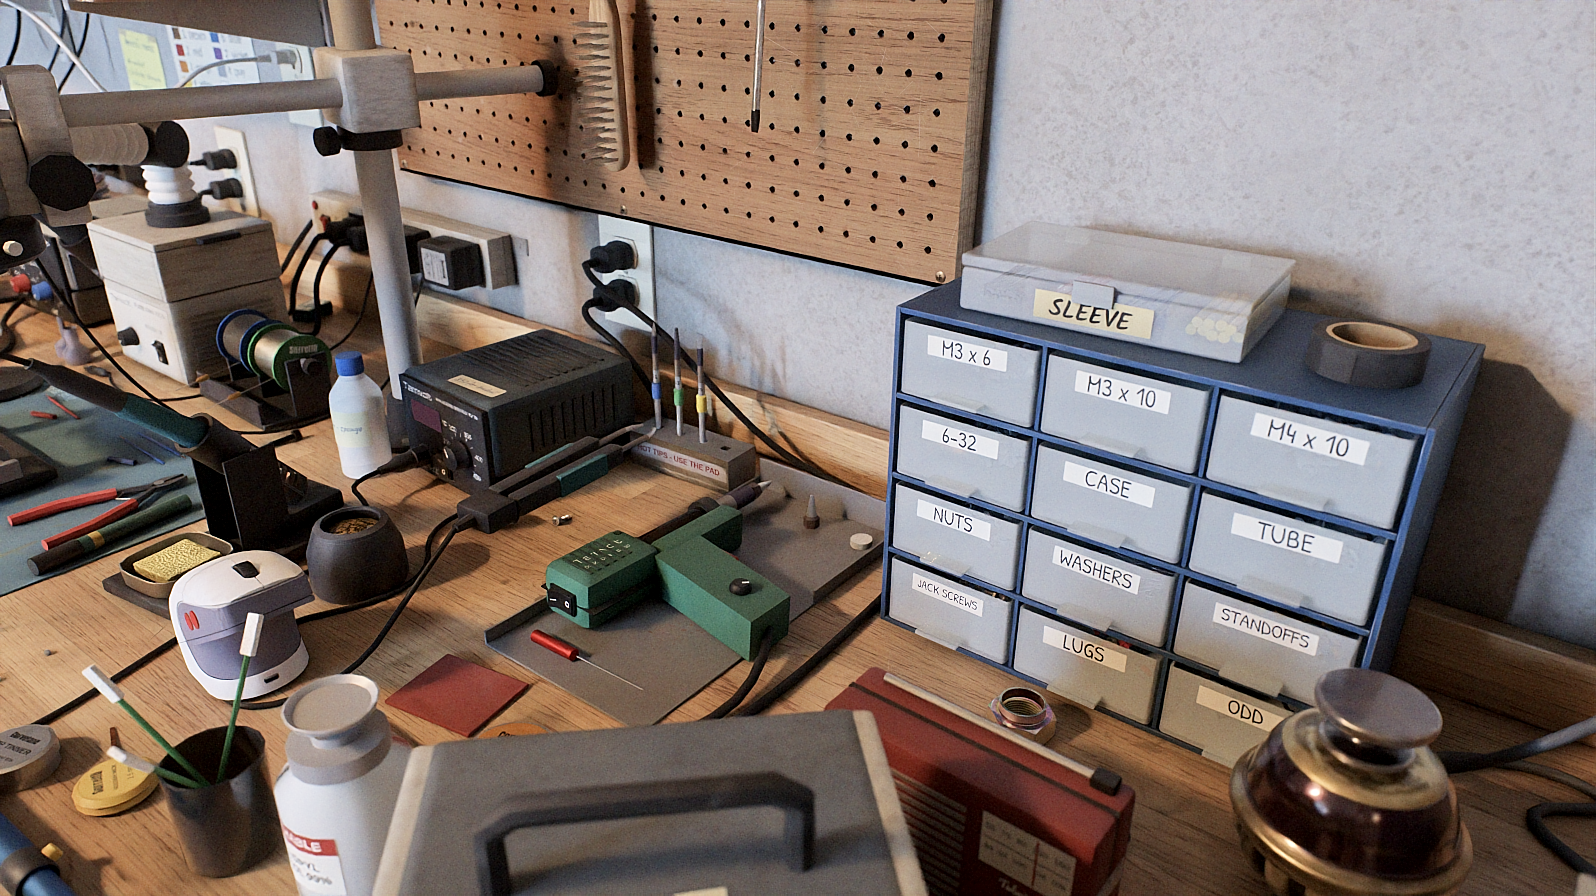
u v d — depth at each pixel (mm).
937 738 534
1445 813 497
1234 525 592
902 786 534
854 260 877
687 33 905
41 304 1352
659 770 447
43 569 823
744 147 908
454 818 422
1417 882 493
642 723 675
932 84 783
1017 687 679
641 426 1000
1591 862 586
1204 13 683
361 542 784
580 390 945
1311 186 678
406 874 398
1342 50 644
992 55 777
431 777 443
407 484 966
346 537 782
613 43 908
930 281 840
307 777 513
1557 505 655
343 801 515
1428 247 651
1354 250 676
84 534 875
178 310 1122
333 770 511
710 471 951
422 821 421
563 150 1085
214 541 830
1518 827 607
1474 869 580
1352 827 494
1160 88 714
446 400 909
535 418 916
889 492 737
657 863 403
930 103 789
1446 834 496
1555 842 590
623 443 1003
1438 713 502
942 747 528
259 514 833
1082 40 735
